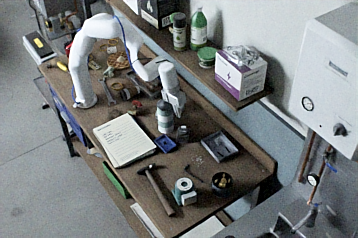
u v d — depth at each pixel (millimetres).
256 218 1802
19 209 2880
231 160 2057
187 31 2037
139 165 2040
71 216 2844
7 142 3330
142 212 2679
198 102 2320
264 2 1553
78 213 2862
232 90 1691
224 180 1893
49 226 2787
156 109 2316
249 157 2069
